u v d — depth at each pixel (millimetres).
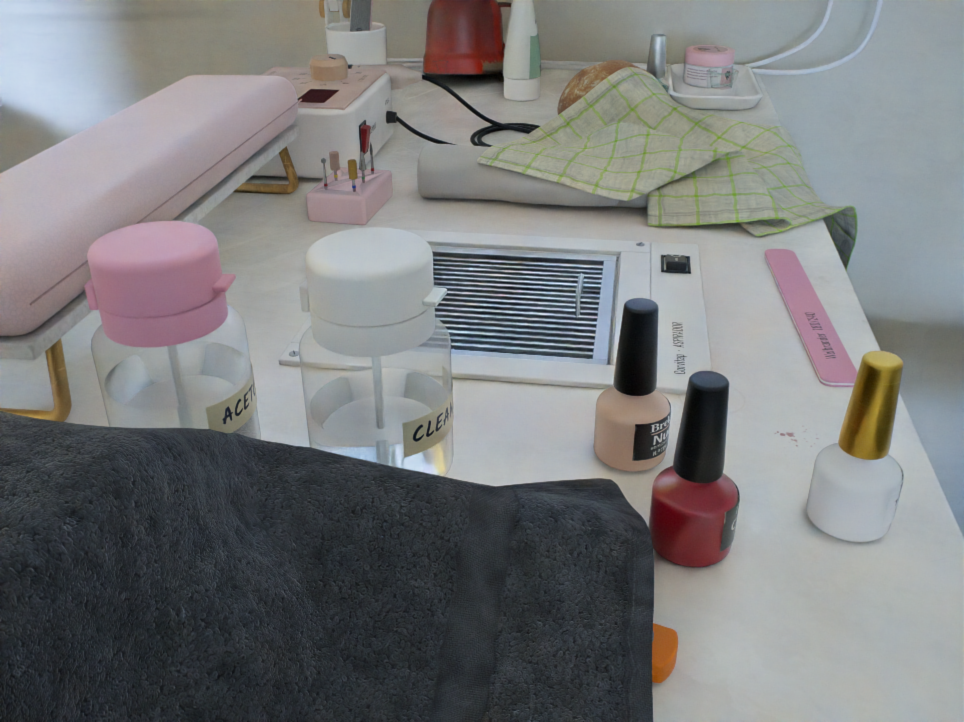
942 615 345
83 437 277
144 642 261
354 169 685
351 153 771
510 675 313
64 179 504
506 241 655
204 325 390
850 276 1247
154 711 258
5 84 1309
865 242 1222
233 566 298
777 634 337
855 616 345
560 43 1164
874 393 355
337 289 362
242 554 306
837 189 1195
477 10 1046
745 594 355
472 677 313
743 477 419
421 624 323
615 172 717
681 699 312
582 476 421
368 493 341
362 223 692
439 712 303
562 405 474
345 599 323
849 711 308
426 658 316
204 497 300
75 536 242
